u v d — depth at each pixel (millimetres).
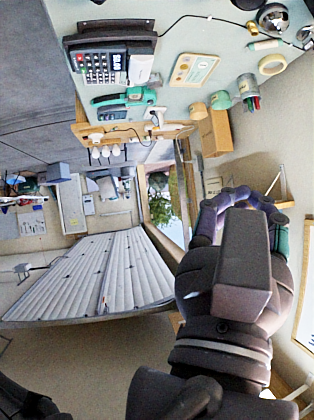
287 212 607
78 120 891
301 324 527
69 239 6544
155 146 4179
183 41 366
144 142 3737
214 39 357
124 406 984
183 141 1535
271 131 613
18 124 1819
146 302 1764
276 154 615
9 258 5574
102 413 911
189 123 1053
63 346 1665
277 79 507
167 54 416
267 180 691
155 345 1678
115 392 1118
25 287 3226
